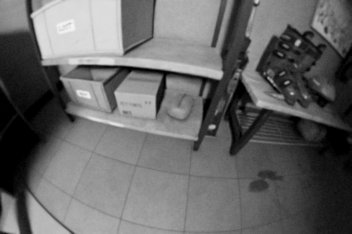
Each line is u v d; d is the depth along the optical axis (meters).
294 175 0.609
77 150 0.580
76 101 0.659
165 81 0.906
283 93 0.437
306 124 0.673
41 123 0.628
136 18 0.392
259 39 0.594
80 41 0.334
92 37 0.325
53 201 0.319
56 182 0.399
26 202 0.212
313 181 0.549
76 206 0.358
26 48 0.423
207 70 0.371
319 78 0.450
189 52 0.484
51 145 0.540
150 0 0.450
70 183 0.430
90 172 0.512
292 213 0.407
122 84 0.612
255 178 0.608
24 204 0.195
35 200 0.257
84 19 0.276
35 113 0.670
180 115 0.672
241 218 0.436
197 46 0.601
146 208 0.450
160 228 0.389
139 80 0.658
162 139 0.755
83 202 0.387
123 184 0.514
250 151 0.756
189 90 0.940
